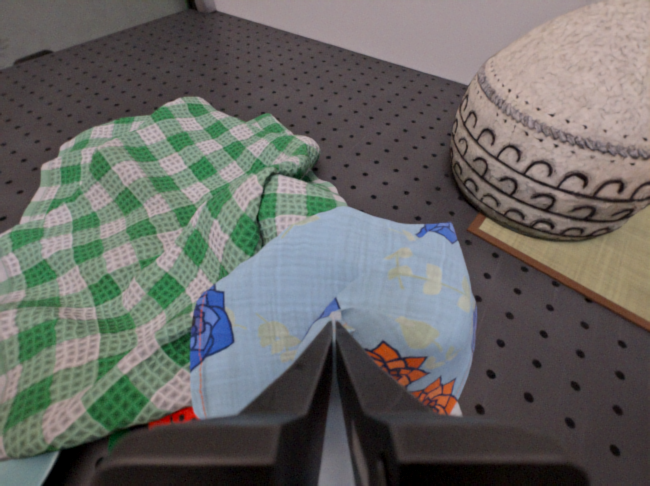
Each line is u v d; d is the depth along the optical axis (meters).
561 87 0.192
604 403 0.183
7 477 0.153
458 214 0.275
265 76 0.433
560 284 0.233
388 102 0.400
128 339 0.185
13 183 0.290
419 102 0.396
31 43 0.711
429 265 0.157
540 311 0.219
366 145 0.337
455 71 0.423
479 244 0.255
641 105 0.177
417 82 0.430
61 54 0.465
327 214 0.175
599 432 0.173
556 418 0.177
